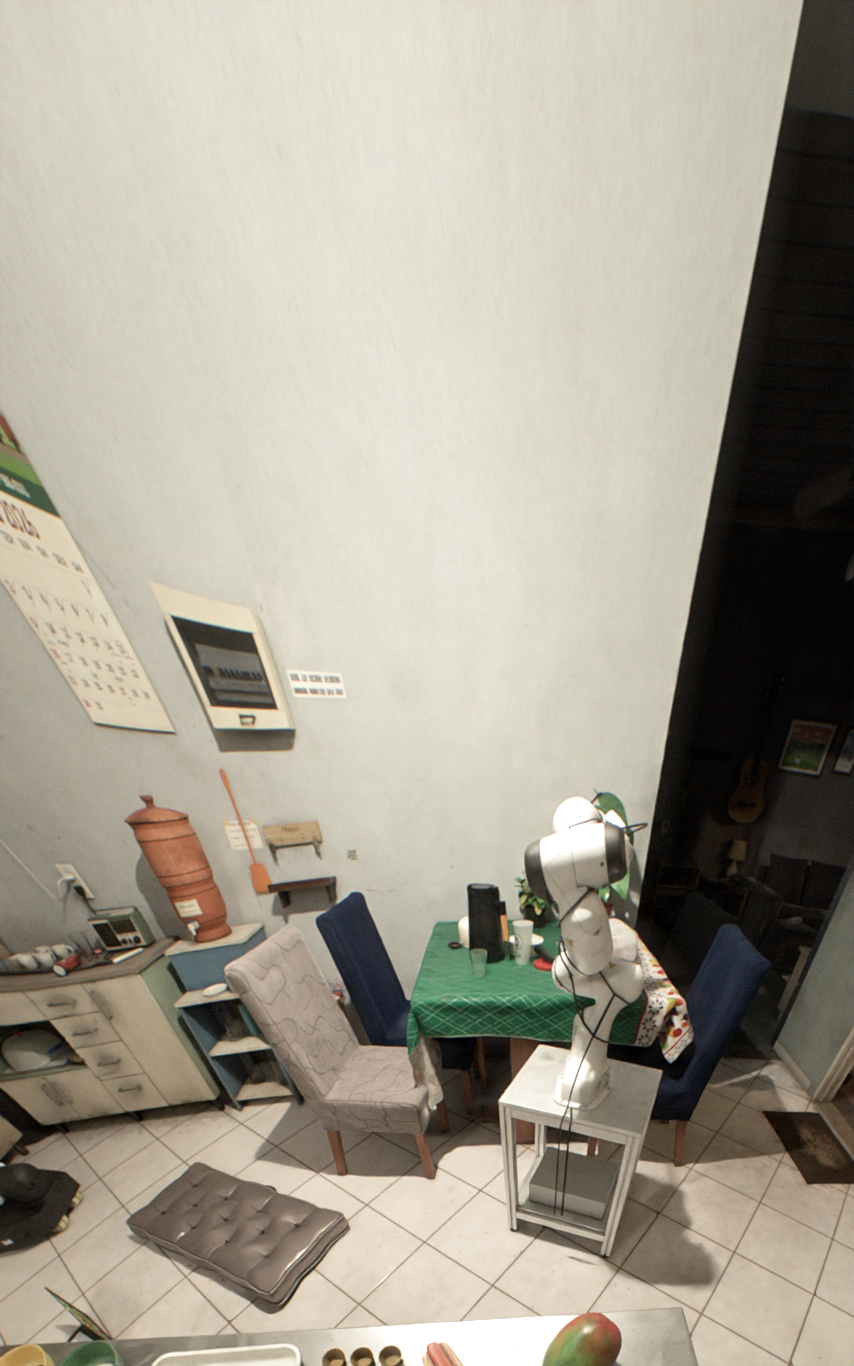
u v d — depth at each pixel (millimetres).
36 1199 1601
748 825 3488
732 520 2216
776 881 3686
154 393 918
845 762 3047
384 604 1060
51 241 869
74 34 812
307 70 812
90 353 907
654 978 1554
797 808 3353
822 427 1903
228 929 1648
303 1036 1432
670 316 902
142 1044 1783
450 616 1082
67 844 1379
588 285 881
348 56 809
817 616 2466
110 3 803
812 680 2669
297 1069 1435
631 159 846
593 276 879
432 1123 2198
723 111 843
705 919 1658
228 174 839
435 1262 1715
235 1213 1678
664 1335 631
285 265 864
